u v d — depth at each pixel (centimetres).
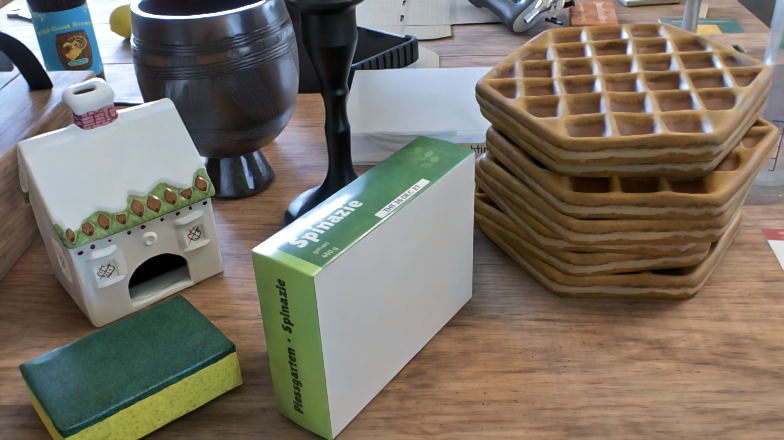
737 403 42.0
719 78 50.0
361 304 39.2
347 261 37.0
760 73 49.2
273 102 58.1
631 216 45.9
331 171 57.7
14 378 46.2
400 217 40.0
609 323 48.2
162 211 49.1
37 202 48.9
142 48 55.6
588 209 46.1
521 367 45.2
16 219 56.8
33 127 59.6
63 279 52.1
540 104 49.6
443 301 47.2
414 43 101.4
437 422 41.8
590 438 40.4
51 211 45.6
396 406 42.9
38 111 62.2
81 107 46.5
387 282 40.8
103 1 140.5
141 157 48.9
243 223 60.4
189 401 42.3
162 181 49.3
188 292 52.9
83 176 47.0
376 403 43.2
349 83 95.6
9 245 55.8
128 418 40.1
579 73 53.1
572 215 46.6
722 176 46.1
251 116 57.4
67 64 98.8
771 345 45.9
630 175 46.8
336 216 39.0
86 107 46.7
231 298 52.1
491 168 52.6
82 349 43.3
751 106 46.7
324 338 37.2
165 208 49.2
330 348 37.9
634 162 45.1
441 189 42.9
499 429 41.2
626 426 41.0
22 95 65.4
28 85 66.8
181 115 56.6
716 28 105.5
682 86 49.4
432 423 41.7
